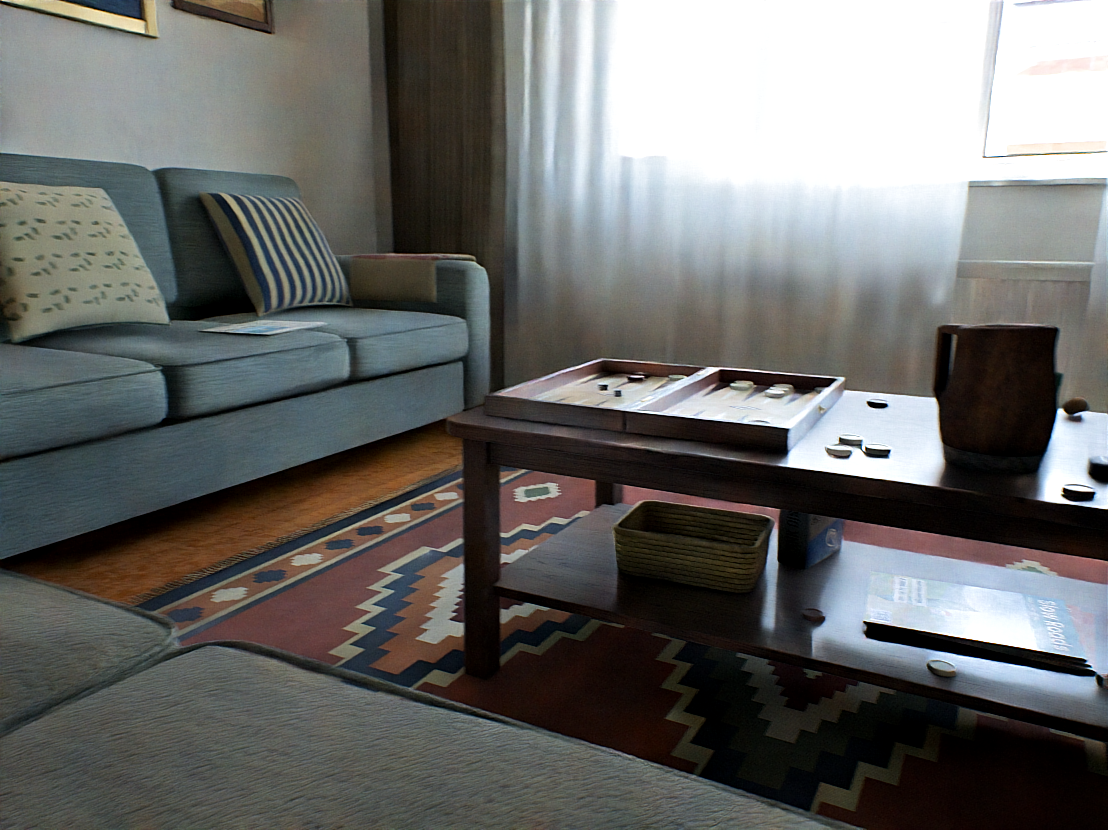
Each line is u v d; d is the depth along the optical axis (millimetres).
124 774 480
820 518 1526
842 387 1574
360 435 2537
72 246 2195
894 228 2733
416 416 2766
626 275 3190
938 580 1477
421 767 484
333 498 2412
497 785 466
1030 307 2650
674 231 3052
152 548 2036
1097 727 1058
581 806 449
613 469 1283
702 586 1428
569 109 3183
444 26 3204
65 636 646
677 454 1189
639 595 1399
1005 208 2758
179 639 1587
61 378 1738
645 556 1452
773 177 2903
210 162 3088
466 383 3016
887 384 2818
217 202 2713
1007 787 1201
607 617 1344
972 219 2804
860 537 2143
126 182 2530
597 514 1787
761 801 492
